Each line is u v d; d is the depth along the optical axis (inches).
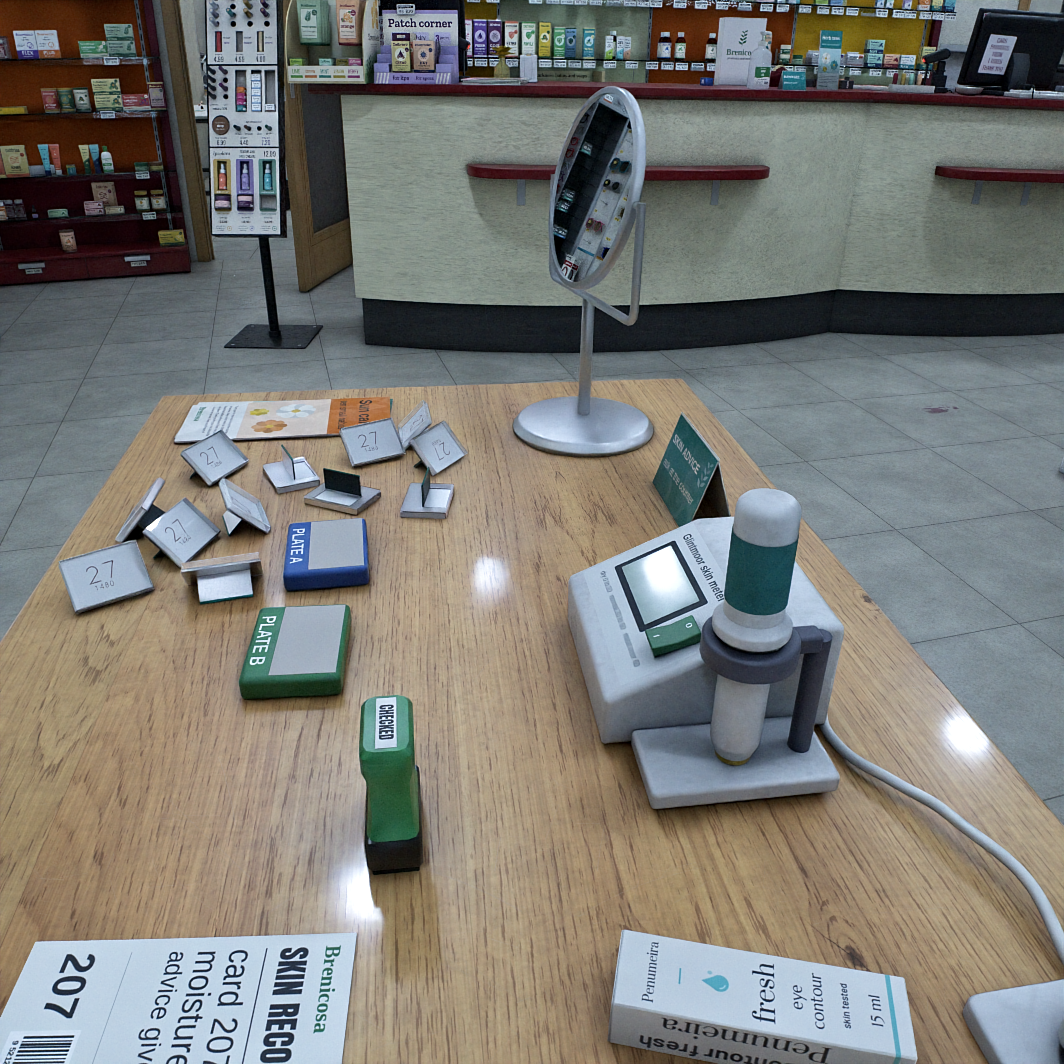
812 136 134.69
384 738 15.23
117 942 14.67
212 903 15.46
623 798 17.88
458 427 35.36
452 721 19.88
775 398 124.91
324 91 125.85
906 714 20.26
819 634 16.80
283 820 17.21
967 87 135.60
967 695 66.99
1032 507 95.69
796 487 99.19
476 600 24.28
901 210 144.19
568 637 22.81
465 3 182.83
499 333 140.50
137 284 181.06
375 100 125.64
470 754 18.95
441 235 133.24
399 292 138.55
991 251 147.54
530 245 133.14
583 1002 13.95
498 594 24.56
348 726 19.67
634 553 22.30
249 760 18.66
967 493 98.54
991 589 80.59
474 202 130.44
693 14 189.57
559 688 20.97
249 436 33.87
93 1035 13.21
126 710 19.98
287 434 34.09
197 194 193.88
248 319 157.70
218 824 17.08
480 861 16.42
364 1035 13.40
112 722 19.61
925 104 136.14
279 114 128.89
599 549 26.86
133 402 120.11
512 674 21.42
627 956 13.56
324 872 16.13
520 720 19.94
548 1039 13.39
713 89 124.54
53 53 165.60
